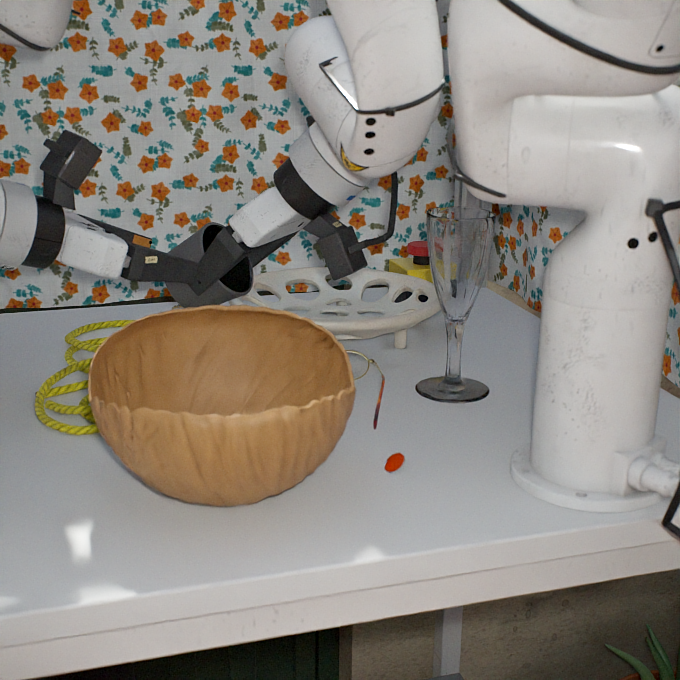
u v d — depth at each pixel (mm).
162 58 1225
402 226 1371
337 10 692
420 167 1359
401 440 875
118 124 1229
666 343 1036
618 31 595
